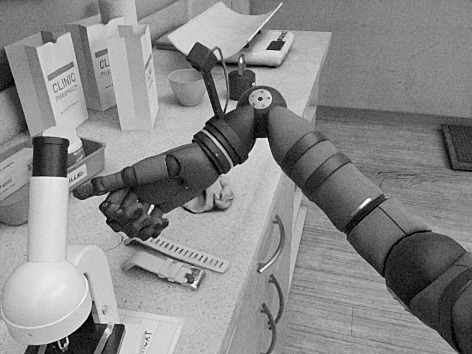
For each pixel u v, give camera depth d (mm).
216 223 708
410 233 439
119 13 1171
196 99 1108
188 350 510
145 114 995
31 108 948
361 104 3121
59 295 334
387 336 1621
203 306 564
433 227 2147
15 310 328
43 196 348
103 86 1090
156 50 1553
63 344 380
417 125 3082
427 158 2713
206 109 1104
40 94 927
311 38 1642
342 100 3142
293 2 2902
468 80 2856
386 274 431
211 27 1475
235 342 666
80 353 405
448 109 2981
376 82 3017
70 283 343
